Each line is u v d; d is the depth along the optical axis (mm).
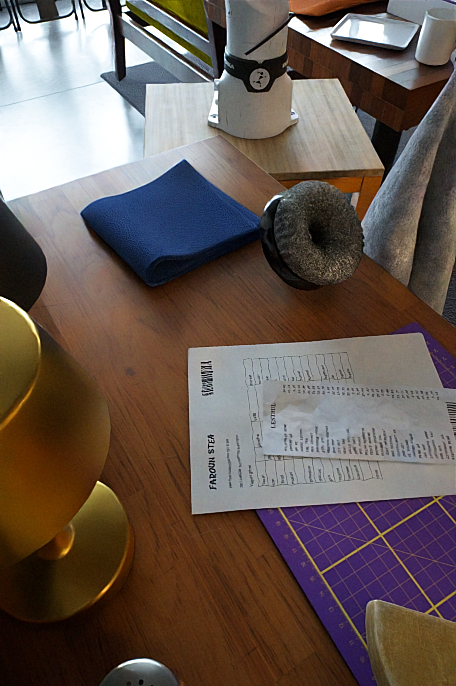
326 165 927
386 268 507
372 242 509
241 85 926
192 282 490
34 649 292
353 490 352
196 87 1129
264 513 342
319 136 994
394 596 309
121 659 289
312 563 321
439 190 466
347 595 310
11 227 253
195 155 639
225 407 395
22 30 3292
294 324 456
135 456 371
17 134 2433
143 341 442
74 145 2372
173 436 382
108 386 411
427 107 1146
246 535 335
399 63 1165
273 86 930
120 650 292
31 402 165
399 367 422
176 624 301
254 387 409
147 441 379
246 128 974
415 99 1105
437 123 411
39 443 170
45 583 290
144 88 2735
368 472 361
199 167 621
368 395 403
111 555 302
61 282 489
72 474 187
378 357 428
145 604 308
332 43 1238
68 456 184
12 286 249
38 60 2990
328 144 975
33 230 540
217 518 342
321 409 394
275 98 950
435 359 428
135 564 323
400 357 428
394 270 504
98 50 3092
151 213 541
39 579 291
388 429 383
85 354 432
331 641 296
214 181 602
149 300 474
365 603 307
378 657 269
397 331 448
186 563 323
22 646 293
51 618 281
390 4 1364
